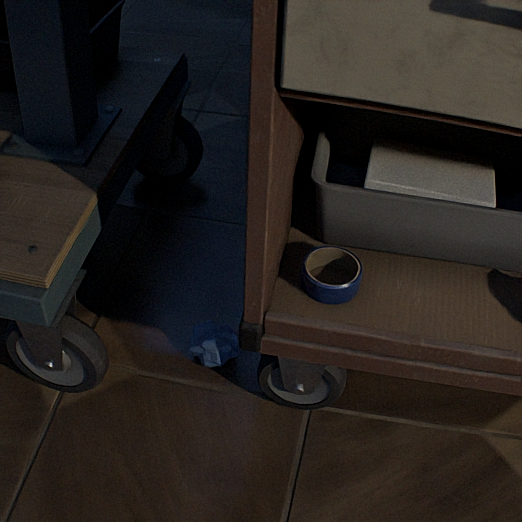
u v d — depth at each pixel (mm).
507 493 731
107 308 923
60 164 790
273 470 757
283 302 715
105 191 783
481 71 454
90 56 789
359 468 759
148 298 938
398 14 442
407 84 475
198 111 1279
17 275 665
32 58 732
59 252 686
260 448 777
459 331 691
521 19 421
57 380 806
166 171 1097
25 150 800
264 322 677
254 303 661
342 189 707
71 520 700
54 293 685
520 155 847
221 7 1622
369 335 659
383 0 437
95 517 705
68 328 742
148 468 753
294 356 694
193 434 788
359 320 700
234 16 1584
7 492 718
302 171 836
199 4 1633
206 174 1137
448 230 725
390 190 779
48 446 766
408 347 657
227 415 809
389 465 762
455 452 773
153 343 883
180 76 998
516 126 476
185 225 1046
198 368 857
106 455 762
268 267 647
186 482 742
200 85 1344
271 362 764
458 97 472
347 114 863
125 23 1552
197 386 840
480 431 796
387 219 731
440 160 810
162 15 1584
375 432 795
